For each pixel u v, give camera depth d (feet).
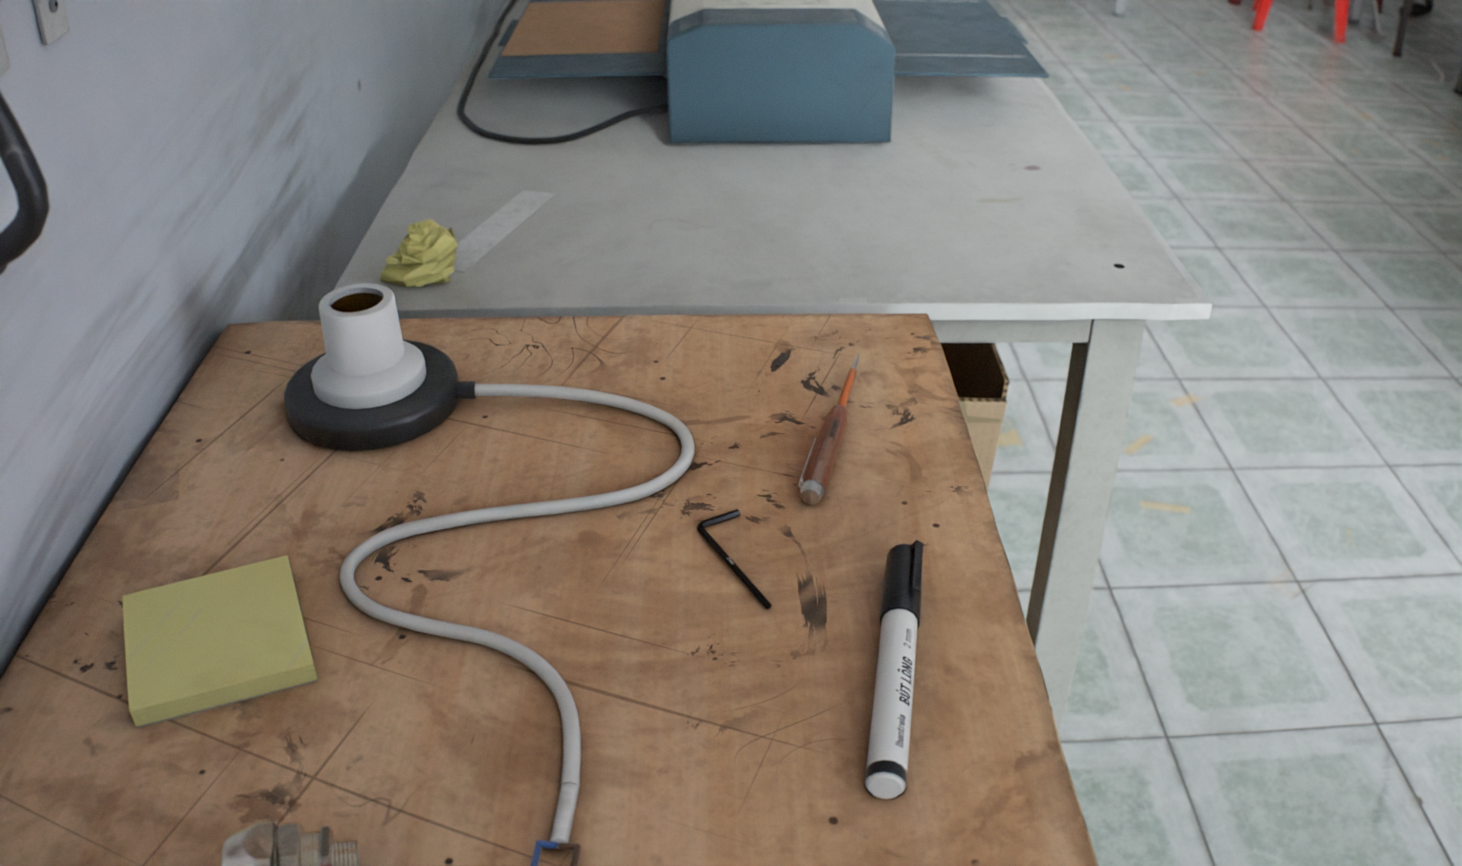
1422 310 8.300
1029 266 2.812
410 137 4.114
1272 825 4.579
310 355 2.362
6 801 1.409
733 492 1.968
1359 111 12.157
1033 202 3.136
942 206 3.111
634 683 1.609
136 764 1.472
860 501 1.944
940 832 1.391
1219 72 13.177
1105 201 3.146
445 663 1.640
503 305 2.670
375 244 2.958
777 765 1.485
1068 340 2.850
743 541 1.862
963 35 3.904
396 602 1.746
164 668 1.575
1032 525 6.281
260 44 2.688
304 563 1.820
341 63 3.313
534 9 4.249
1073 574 3.220
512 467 2.033
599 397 2.176
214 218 2.454
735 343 2.379
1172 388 7.413
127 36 2.031
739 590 1.766
